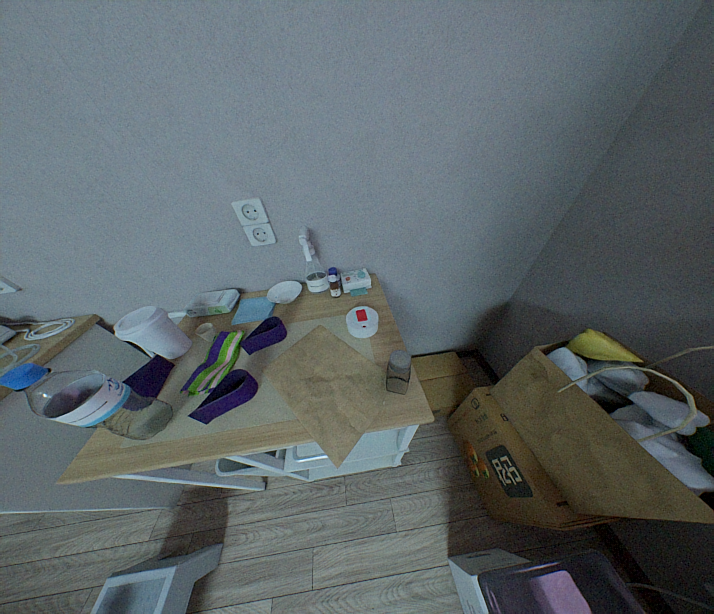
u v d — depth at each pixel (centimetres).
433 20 32.2
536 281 71.9
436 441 87.7
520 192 53.5
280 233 53.1
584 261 56.8
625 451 32.8
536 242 65.7
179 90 34.0
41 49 29.6
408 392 34.8
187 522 76.3
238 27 30.4
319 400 35.1
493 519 69.1
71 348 57.5
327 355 42.3
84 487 55.8
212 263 56.7
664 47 37.6
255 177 43.8
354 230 55.1
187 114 36.0
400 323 87.1
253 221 48.9
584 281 57.5
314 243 56.3
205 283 61.0
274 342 45.8
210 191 44.6
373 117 39.4
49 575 69.7
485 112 41.0
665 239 42.2
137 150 38.5
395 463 73.6
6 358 51.5
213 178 43.0
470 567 53.0
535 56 36.4
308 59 33.4
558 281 64.5
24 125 34.5
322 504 76.3
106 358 65.2
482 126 42.5
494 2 31.7
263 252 56.3
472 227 59.0
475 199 53.3
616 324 52.1
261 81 34.4
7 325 62.6
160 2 28.2
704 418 31.0
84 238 48.1
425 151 44.4
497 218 57.9
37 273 52.5
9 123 34.2
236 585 64.1
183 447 31.9
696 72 35.9
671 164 40.0
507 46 35.1
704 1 34.2
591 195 53.0
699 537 44.0
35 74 31.1
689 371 41.8
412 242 60.0
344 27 31.6
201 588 64.4
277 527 72.9
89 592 66.1
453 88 37.9
